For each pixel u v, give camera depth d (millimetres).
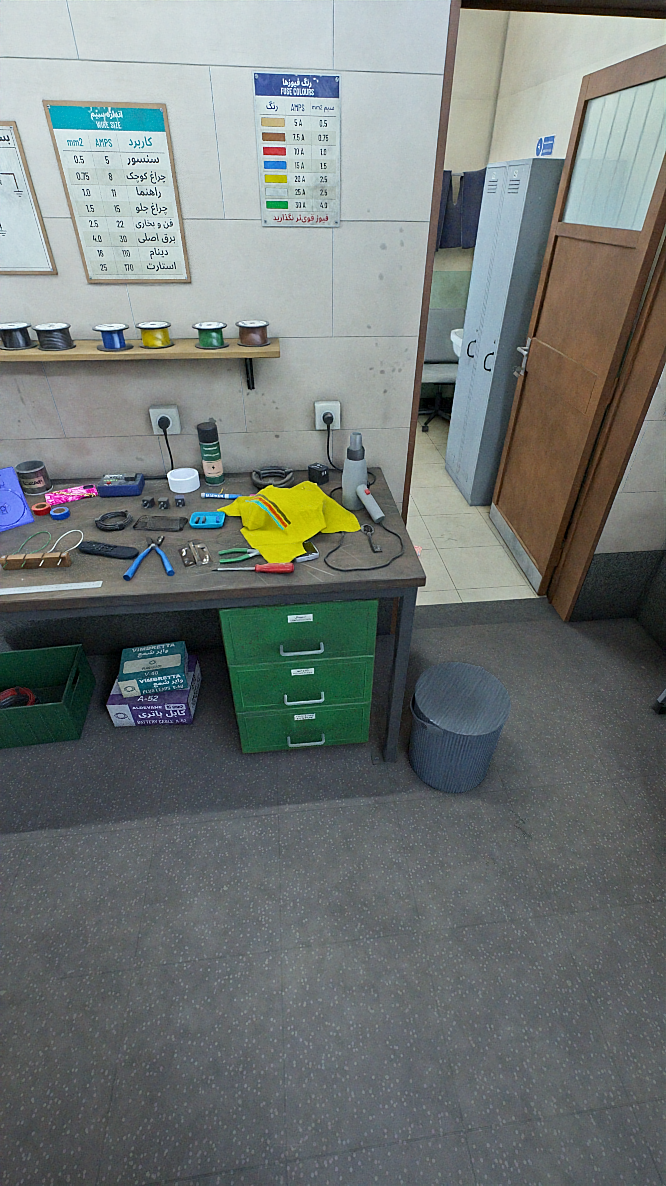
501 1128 1165
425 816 1747
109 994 1350
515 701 2148
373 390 1756
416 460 4073
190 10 1183
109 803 1769
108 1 1161
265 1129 1159
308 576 1366
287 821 1726
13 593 1291
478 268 3070
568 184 2267
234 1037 1284
